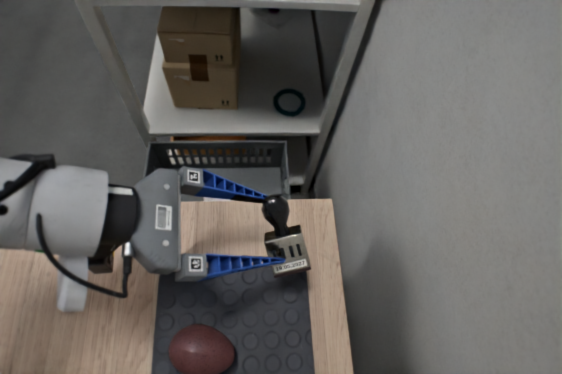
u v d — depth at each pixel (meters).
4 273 0.453
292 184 1.407
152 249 0.300
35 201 0.243
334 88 0.894
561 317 0.285
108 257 0.388
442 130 0.478
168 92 1.100
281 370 0.430
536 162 0.314
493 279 0.375
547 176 0.302
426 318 0.524
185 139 1.446
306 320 0.460
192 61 0.923
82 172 0.277
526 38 0.321
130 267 0.293
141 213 0.308
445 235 0.473
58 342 0.422
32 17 1.850
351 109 0.906
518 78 0.334
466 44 0.417
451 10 0.445
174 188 0.339
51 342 0.422
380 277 0.716
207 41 0.864
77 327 0.433
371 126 0.760
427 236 0.523
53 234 0.251
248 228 0.515
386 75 0.671
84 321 0.437
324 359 0.443
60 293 0.265
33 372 0.404
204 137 1.459
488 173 0.383
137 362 0.422
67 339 0.425
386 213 0.683
